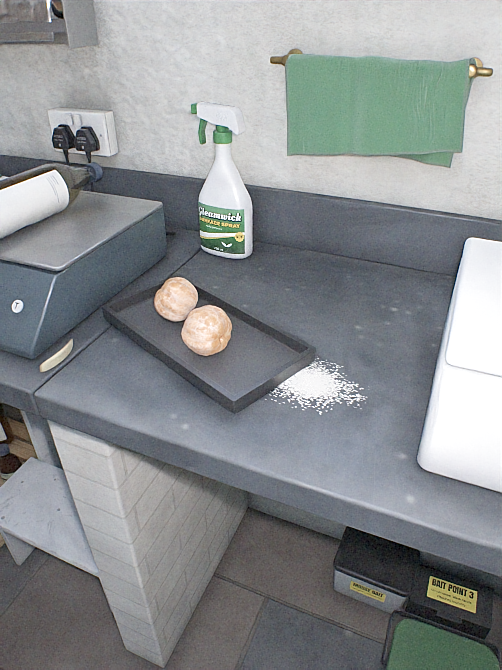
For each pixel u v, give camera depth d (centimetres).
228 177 87.6
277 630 124.5
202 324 65.5
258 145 93.1
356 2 74.6
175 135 98.8
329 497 51.2
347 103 78.5
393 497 50.5
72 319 74.4
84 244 75.2
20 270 71.2
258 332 73.7
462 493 50.7
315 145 83.6
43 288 69.3
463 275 55.6
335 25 77.4
